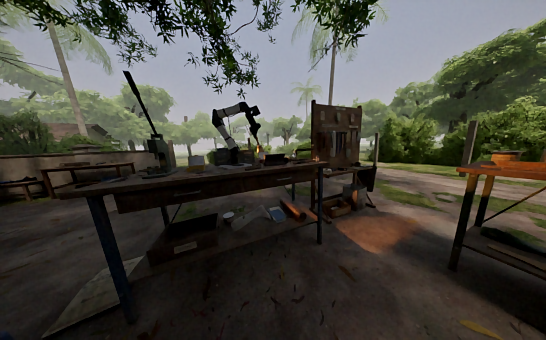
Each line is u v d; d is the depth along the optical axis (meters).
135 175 0.823
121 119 11.592
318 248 1.118
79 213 2.010
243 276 0.903
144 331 0.647
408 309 0.686
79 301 0.727
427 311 0.675
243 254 1.091
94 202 0.559
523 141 3.300
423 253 1.022
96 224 0.571
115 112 11.193
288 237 1.271
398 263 0.948
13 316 0.733
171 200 0.663
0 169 2.807
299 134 15.733
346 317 0.665
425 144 4.902
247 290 0.813
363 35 3.173
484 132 3.765
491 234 0.882
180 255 0.817
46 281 0.931
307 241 1.206
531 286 0.765
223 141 32.172
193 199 0.702
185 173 0.813
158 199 0.641
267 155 0.969
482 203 0.981
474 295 0.734
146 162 3.753
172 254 0.797
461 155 4.238
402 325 0.627
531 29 4.003
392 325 0.629
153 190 0.628
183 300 0.774
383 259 0.985
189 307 0.738
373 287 0.798
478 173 0.732
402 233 1.255
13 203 2.589
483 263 0.919
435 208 1.677
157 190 0.634
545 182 2.461
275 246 1.163
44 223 1.753
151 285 0.870
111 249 0.603
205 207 2.000
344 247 1.117
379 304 0.710
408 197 2.051
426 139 4.721
